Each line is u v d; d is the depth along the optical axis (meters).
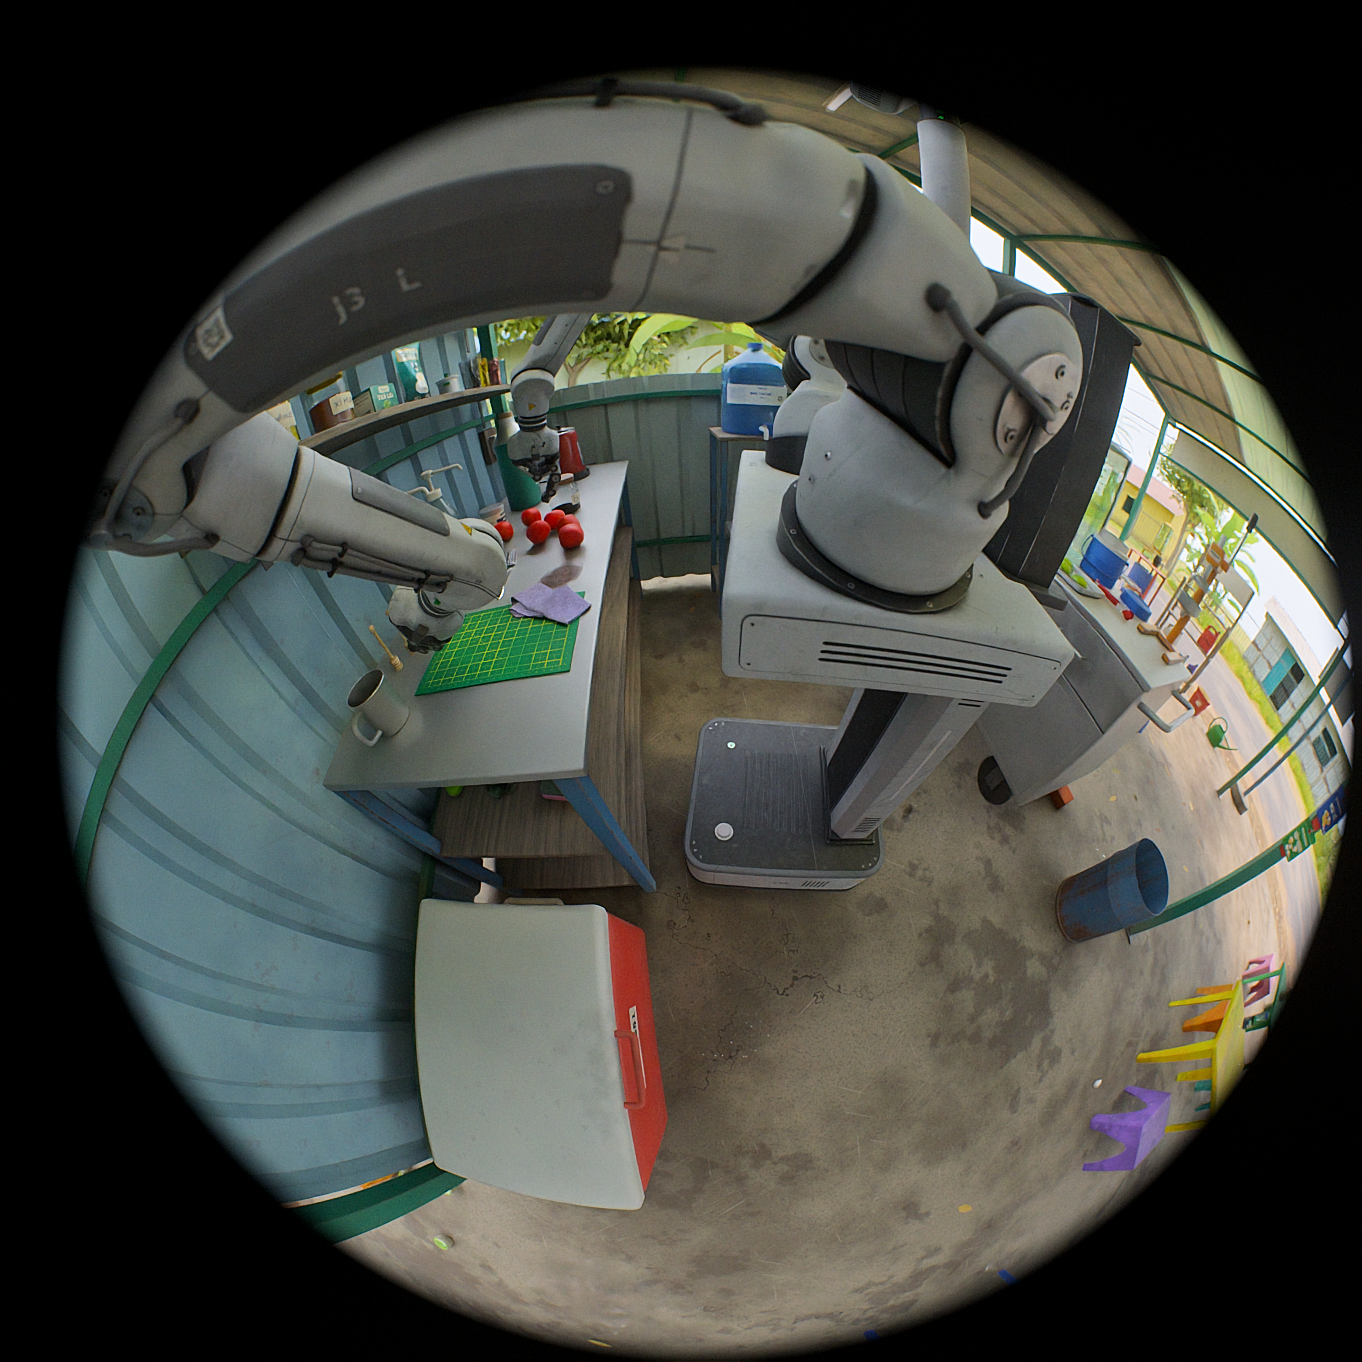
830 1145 0.492
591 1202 0.192
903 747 0.550
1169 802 0.964
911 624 0.223
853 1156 0.450
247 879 0.219
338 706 0.514
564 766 0.416
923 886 1.002
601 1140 0.289
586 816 0.530
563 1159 0.251
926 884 1.005
